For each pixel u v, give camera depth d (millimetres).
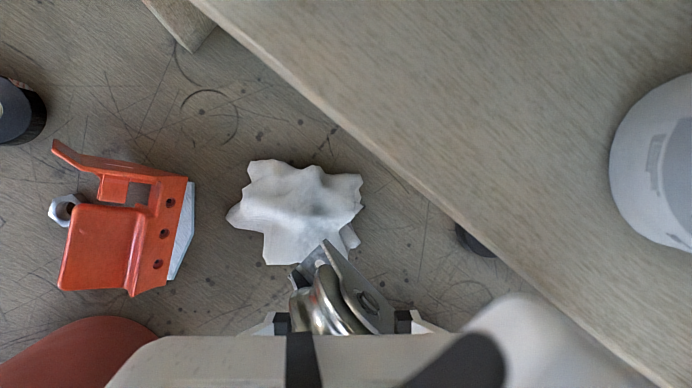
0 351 375
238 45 386
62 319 379
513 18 156
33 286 373
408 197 428
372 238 425
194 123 385
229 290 404
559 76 162
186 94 382
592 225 170
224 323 405
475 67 155
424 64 151
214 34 382
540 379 54
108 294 384
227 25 144
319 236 369
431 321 444
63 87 363
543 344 57
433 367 72
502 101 158
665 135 145
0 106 341
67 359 299
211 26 371
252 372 152
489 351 64
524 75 159
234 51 386
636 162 153
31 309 374
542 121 162
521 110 160
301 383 121
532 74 159
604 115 167
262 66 392
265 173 381
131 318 390
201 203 392
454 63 153
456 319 449
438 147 155
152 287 367
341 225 372
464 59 154
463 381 63
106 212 330
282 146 401
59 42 360
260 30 141
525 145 161
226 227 398
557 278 169
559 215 167
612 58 165
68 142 367
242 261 403
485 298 453
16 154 362
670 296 178
